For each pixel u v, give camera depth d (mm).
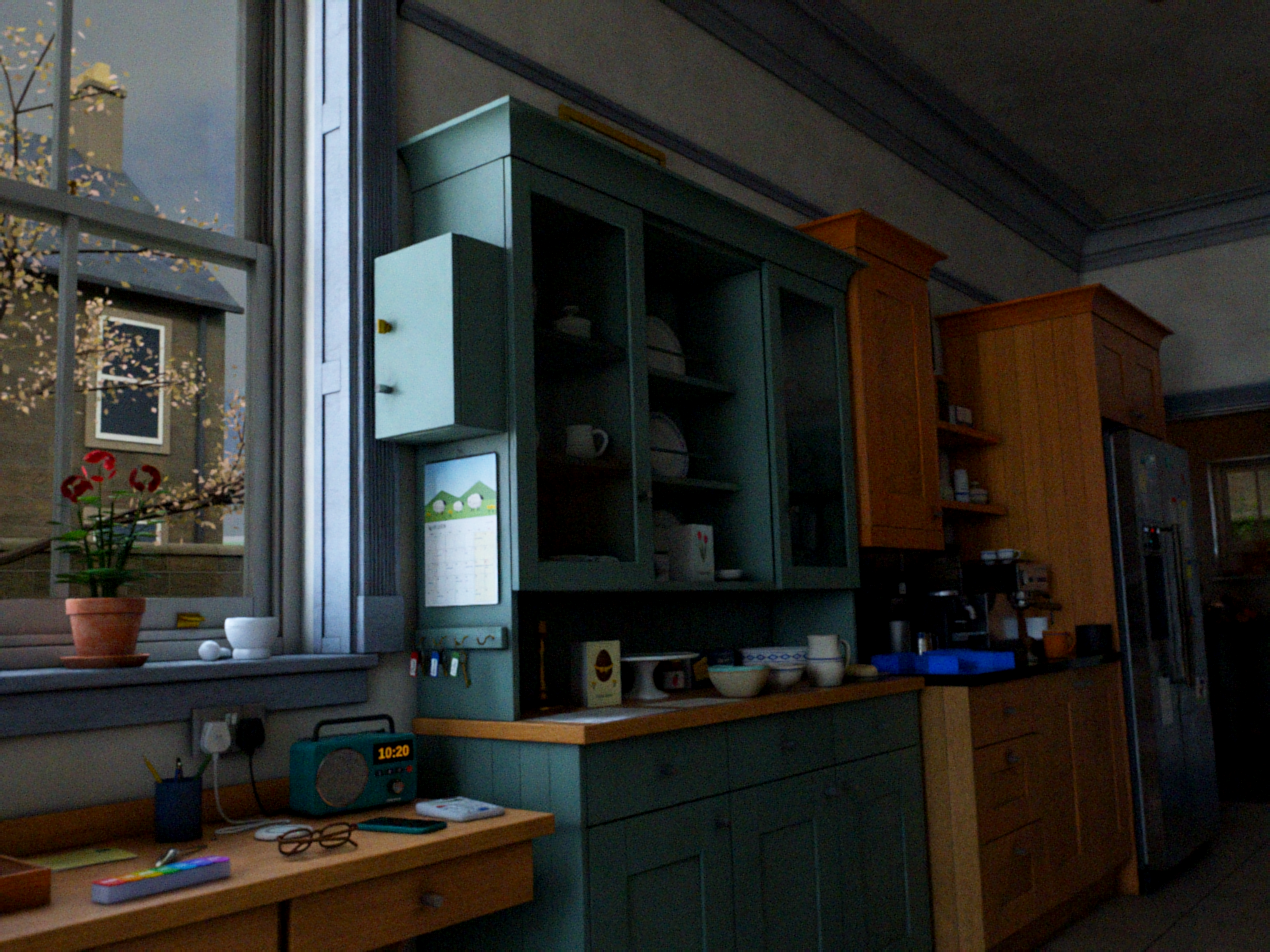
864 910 2964
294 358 2547
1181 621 4569
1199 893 4251
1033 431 4624
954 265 5107
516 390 2361
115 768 1955
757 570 3147
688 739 2438
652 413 3208
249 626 2180
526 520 2346
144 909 1451
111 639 1975
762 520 3149
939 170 5045
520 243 2416
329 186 2534
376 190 2512
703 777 2466
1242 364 5966
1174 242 6207
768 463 3153
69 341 2191
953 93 4650
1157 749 4293
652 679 2825
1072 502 4504
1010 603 4311
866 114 4482
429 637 2439
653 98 3408
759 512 3157
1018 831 3443
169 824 1888
